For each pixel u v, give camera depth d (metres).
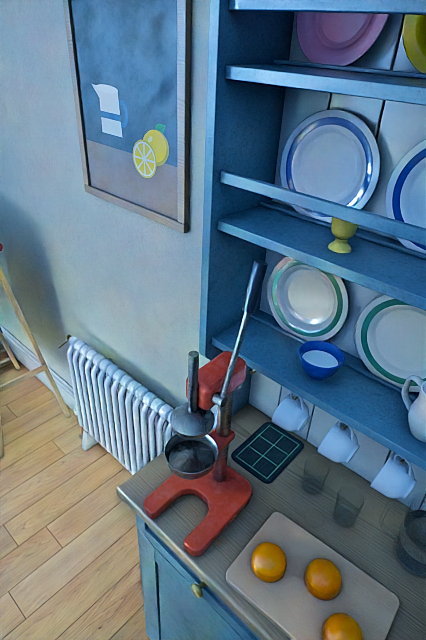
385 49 0.728
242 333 0.778
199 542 0.942
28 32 1.454
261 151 0.898
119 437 1.912
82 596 1.697
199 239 1.270
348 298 0.959
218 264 0.944
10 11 1.478
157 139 1.214
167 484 1.058
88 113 1.380
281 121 0.908
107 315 1.828
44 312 2.287
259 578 0.897
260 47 0.779
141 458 1.850
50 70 1.451
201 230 1.250
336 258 0.755
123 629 1.610
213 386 0.822
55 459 2.220
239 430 1.250
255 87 0.810
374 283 0.700
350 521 1.031
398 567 0.946
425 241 0.621
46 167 1.708
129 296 1.652
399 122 0.756
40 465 2.187
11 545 1.849
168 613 1.300
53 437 2.337
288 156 0.898
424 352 0.874
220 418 0.957
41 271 2.115
